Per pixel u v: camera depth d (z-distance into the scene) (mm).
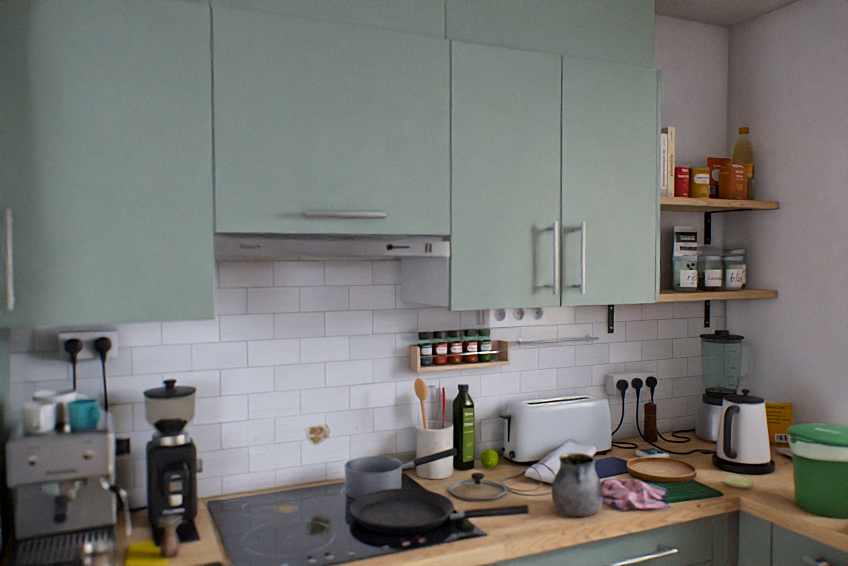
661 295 2256
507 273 1881
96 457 1445
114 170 1468
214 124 1550
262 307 1947
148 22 1486
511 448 2194
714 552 1924
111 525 1577
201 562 1496
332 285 2030
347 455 2067
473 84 1819
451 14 1818
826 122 2306
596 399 2304
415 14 1776
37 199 1410
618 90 2018
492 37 1872
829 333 2310
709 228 2639
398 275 2116
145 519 1744
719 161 2588
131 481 1820
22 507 1497
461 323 2213
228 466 1923
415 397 2154
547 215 1929
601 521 1721
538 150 1910
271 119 1602
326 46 1651
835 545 1651
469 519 1737
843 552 1674
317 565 1467
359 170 1696
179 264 1529
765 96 2518
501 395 2284
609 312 2453
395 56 1725
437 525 1664
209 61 1541
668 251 2576
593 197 1993
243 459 1939
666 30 2536
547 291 1938
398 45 1727
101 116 1454
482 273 1849
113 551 1327
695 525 1890
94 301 1461
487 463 2132
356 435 2077
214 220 1565
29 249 1407
